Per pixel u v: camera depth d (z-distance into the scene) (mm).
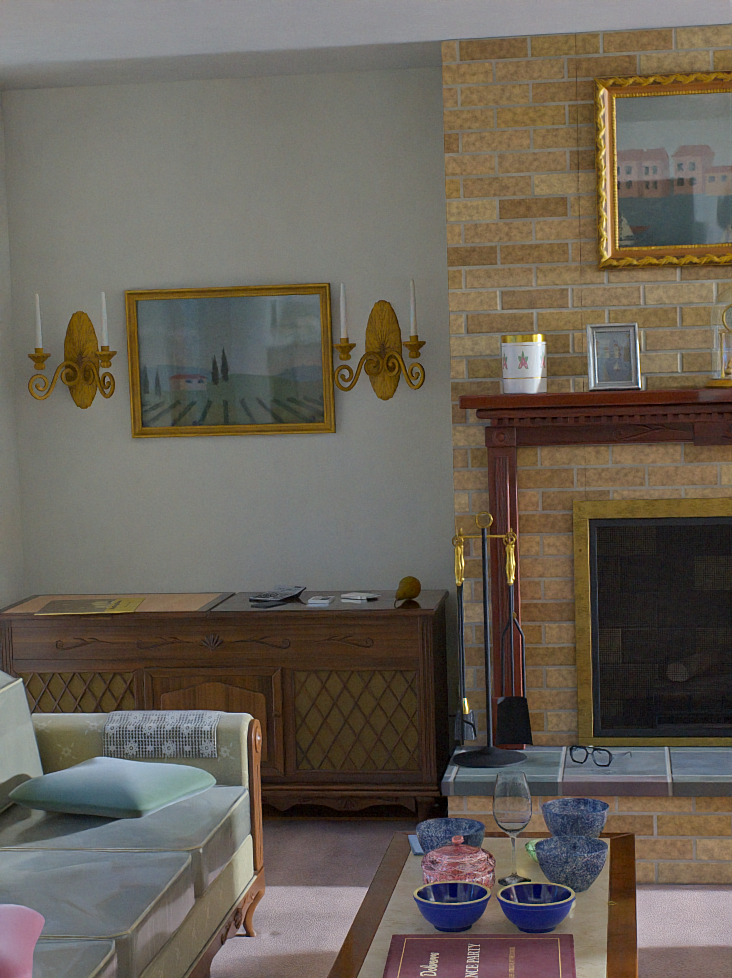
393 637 5694
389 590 6079
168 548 6226
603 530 5935
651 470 5457
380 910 3615
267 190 6080
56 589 6295
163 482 6211
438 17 5081
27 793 4245
